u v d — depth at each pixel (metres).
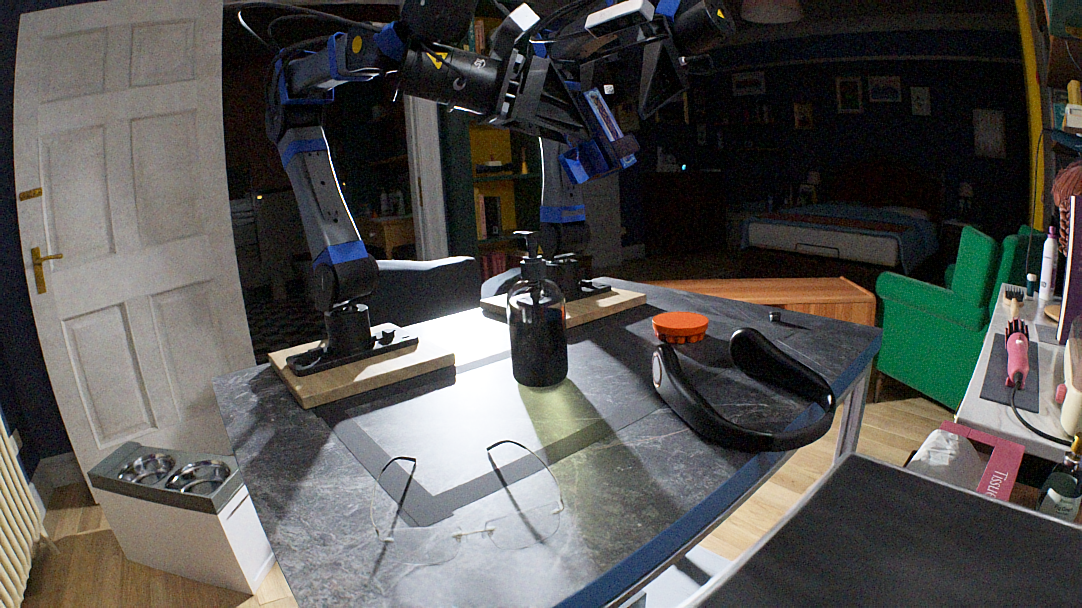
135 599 1.098
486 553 0.343
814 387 0.501
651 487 0.407
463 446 0.497
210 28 1.681
